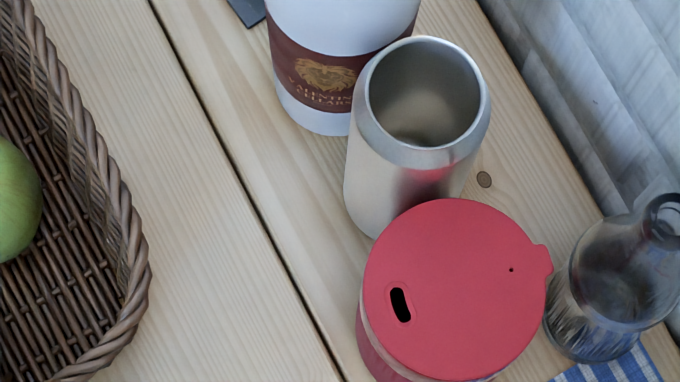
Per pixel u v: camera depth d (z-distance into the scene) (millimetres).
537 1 704
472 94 635
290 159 750
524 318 604
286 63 668
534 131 760
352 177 668
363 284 607
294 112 737
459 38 776
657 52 593
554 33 702
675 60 582
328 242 737
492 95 766
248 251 734
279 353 718
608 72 664
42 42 661
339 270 733
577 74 698
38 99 718
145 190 742
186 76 784
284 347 719
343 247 737
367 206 679
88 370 615
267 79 764
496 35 779
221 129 755
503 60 773
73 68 762
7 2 689
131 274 629
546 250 613
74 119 650
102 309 716
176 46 770
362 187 658
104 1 775
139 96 758
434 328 601
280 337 721
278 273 731
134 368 713
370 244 738
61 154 734
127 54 766
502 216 618
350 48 615
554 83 747
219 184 745
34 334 711
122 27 771
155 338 718
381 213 674
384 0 584
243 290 728
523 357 722
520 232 616
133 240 633
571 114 742
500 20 778
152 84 761
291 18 602
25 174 682
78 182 724
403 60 634
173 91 760
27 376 705
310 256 735
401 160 589
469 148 592
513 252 613
